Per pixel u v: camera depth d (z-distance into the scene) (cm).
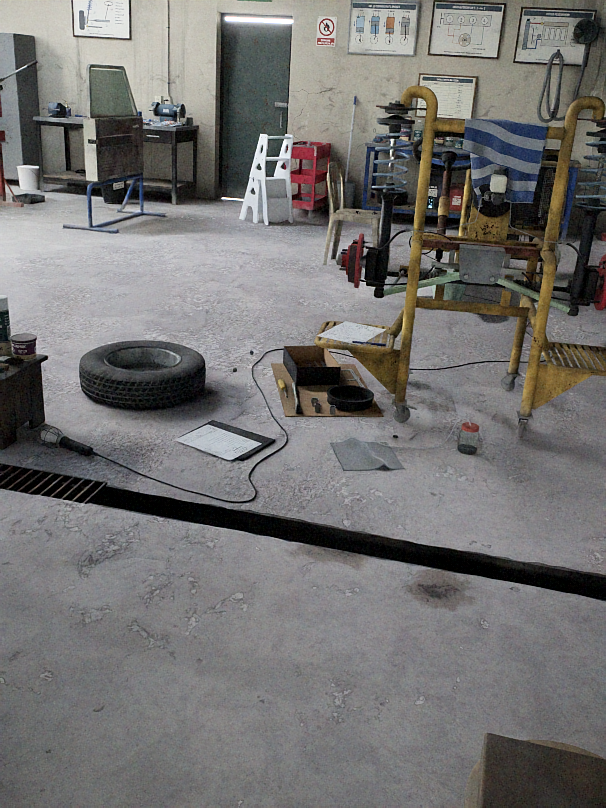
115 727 184.4
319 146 868.8
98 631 215.6
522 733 189.9
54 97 989.5
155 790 168.8
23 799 164.9
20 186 973.6
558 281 660.2
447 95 874.1
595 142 311.6
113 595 230.7
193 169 973.3
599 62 826.2
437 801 170.3
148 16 925.8
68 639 211.9
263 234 783.3
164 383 354.9
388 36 868.5
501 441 349.0
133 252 670.5
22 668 200.7
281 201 841.4
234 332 476.0
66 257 638.3
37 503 275.6
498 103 865.7
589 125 851.1
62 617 220.2
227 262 655.3
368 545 272.8
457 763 180.3
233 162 978.7
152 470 304.7
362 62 885.4
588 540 274.9
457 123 322.6
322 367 395.8
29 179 966.5
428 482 308.6
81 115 972.0
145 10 924.2
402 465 321.0
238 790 170.0
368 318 521.7
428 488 303.9
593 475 322.7
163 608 226.5
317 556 254.8
